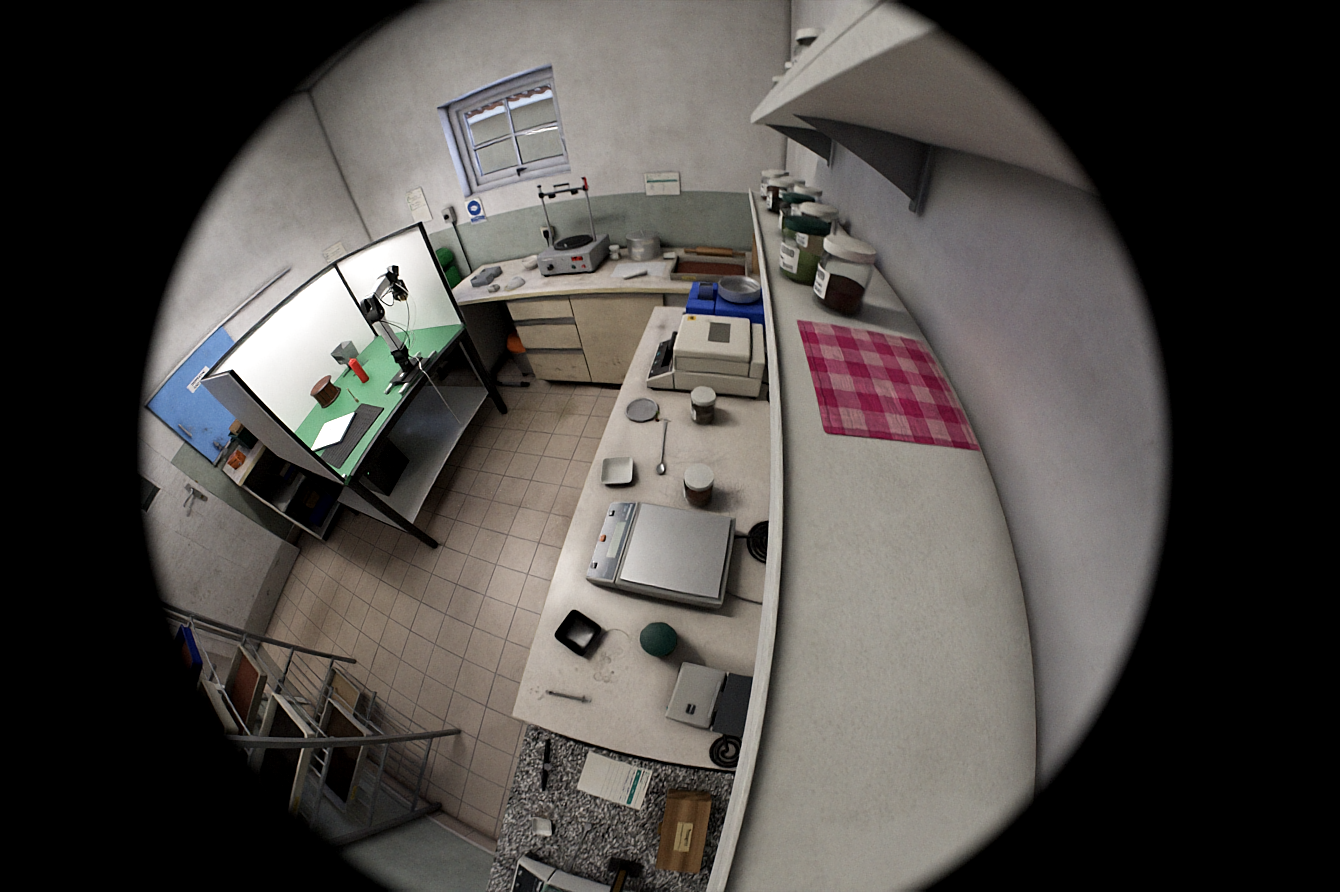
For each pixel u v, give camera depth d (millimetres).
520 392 2486
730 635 616
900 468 231
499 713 1181
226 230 791
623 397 1047
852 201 563
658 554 662
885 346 326
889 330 348
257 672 566
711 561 644
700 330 955
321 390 1394
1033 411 171
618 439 947
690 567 640
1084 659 81
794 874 80
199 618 469
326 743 469
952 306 284
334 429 1293
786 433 261
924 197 294
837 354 318
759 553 711
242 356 949
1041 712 95
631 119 1303
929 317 339
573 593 695
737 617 638
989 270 207
